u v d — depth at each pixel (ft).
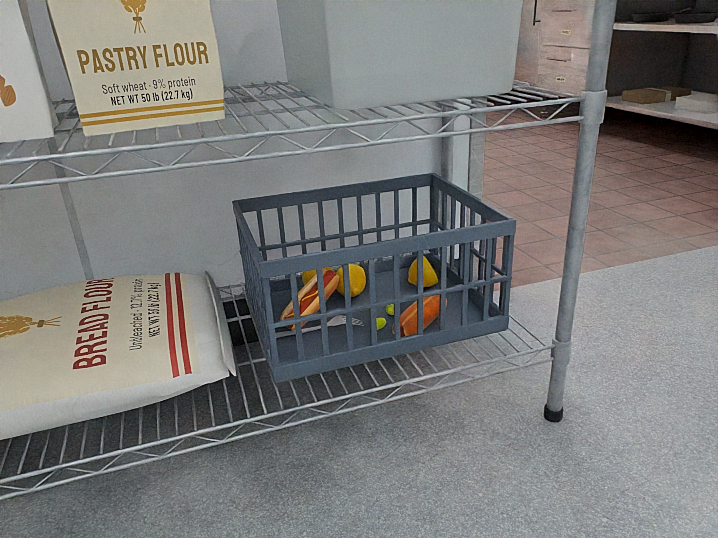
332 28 3.489
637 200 6.562
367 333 3.176
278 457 3.101
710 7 9.170
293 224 3.918
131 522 2.754
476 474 2.929
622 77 9.516
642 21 8.623
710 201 6.423
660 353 3.821
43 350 2.645
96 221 3.501
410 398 3.506
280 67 3.483
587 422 3.244
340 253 2.643
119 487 2.959
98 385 2.486
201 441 3.243
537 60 10.808
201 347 2.721
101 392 2.484
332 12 3.453
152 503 2.853
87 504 2.867
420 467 2.989
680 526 2.599
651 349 3.867
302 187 3.832
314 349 3.053
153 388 2.552
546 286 4.755
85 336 2.719
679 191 6.779
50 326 2.807
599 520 2.646
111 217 3.519
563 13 9.697
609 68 9.368
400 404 3.458
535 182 7.354
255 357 3.990
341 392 3.590
